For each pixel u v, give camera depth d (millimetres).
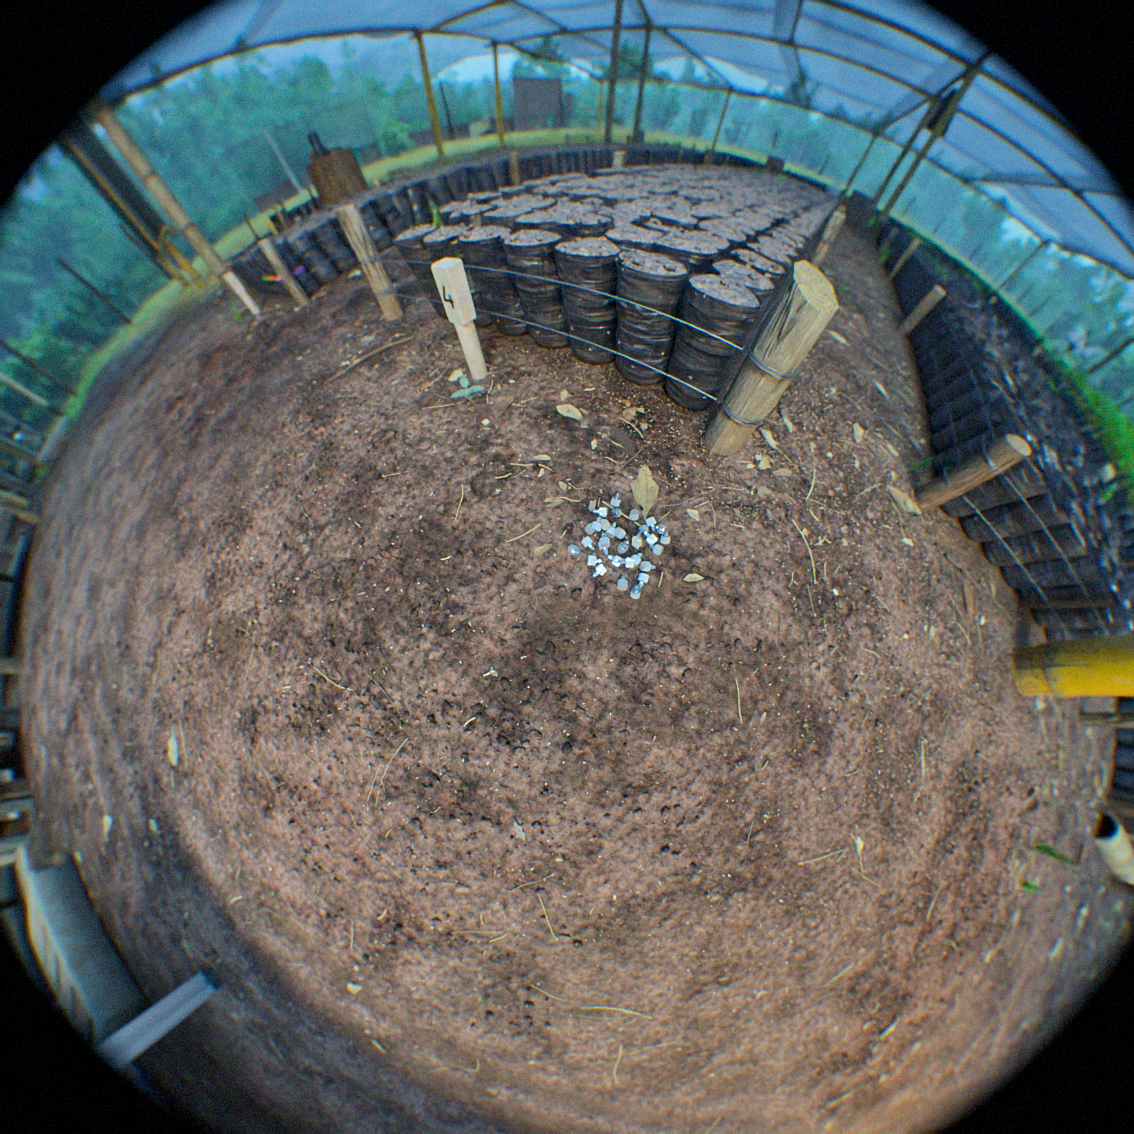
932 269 569
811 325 174
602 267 252
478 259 296
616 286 287
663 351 338
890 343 524
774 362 224
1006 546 257
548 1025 158
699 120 8193
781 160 1780
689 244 257
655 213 316
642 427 382
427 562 327
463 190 696
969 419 296
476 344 361
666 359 357
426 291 408
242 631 302
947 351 375
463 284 273
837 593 312
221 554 338
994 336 375
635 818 247
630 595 314
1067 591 191
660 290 240
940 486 305
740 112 20926
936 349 420
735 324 232
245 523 350
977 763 222
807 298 156
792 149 9800
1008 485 215
